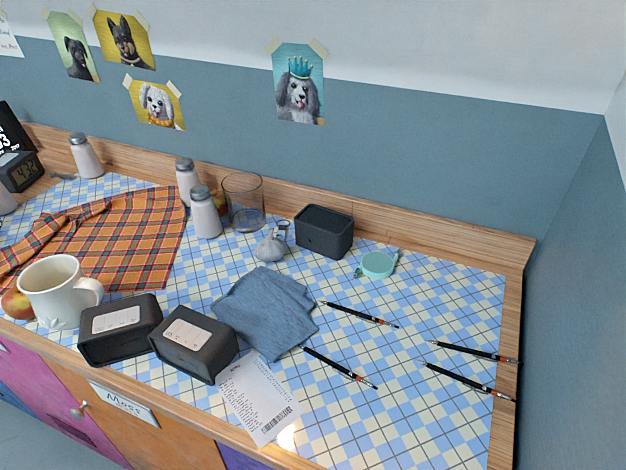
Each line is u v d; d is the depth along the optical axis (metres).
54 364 0.766
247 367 0.588
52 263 0.622
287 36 0.667
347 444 0.503
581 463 0.341
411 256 0.772
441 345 0.608
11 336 0.641
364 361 0.595
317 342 0.621
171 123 0.896
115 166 1.053
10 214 0.888
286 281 0.710
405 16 0.578
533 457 0.459
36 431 1.410
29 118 1.105
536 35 0.530
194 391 0.560
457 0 0.541
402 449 0.498
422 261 0.761
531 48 0.540
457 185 0.708
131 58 0.829
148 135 0.952
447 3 0.548
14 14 0.888
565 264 0.539
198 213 0.773
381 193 0.784
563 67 0.539
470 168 0.679
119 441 0.981
